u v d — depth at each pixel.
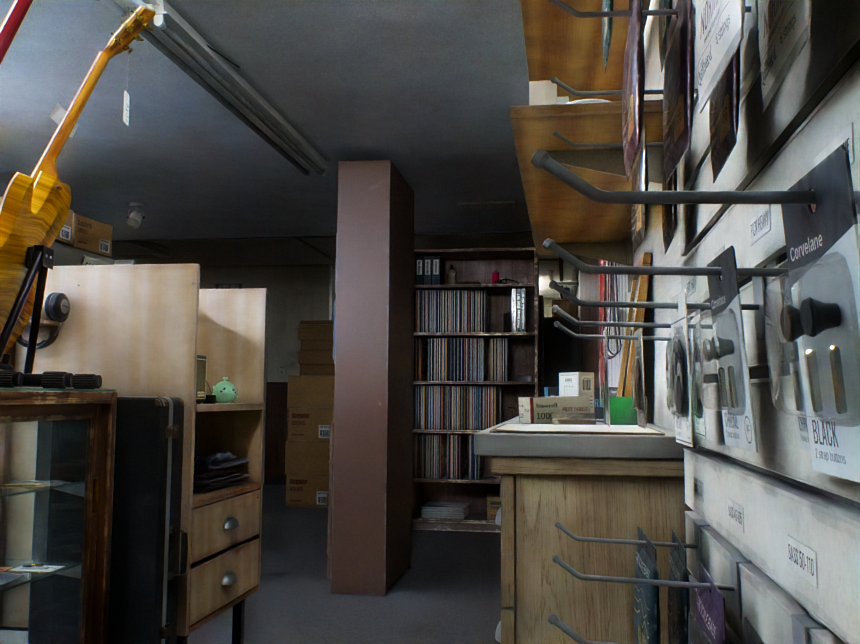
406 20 2.777
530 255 6.283
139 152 4.317
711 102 0.678
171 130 3.953
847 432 0.277
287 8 2.698
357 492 4.075
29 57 3.107
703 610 0.728
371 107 3.617
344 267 4.182
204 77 3.159
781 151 0.564
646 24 1.666
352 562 4.049
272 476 8.989
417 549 5.248
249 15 2.750
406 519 4.556
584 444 1.083
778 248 0.575
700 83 0.511
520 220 5.905
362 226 4.186
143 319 2.477
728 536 0.759
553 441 1.090
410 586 4.224
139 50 3.036
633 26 0.609
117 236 6.621
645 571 0.895
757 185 0.637
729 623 0.757
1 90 3.448
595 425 1.341
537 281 6.057
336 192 5.133
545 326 8.979
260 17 2.764
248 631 3.397
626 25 1.533
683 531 1.071
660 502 1.079
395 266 4.299
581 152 1.279
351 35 2.896
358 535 4.056
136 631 2.235
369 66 3.167
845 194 0.260
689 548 0.997
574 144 1.005
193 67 3.063
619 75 1.771
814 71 0.491
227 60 3.085
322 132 3.966
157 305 2.474
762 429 0.626
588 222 1.809
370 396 4.105
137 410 2.288
